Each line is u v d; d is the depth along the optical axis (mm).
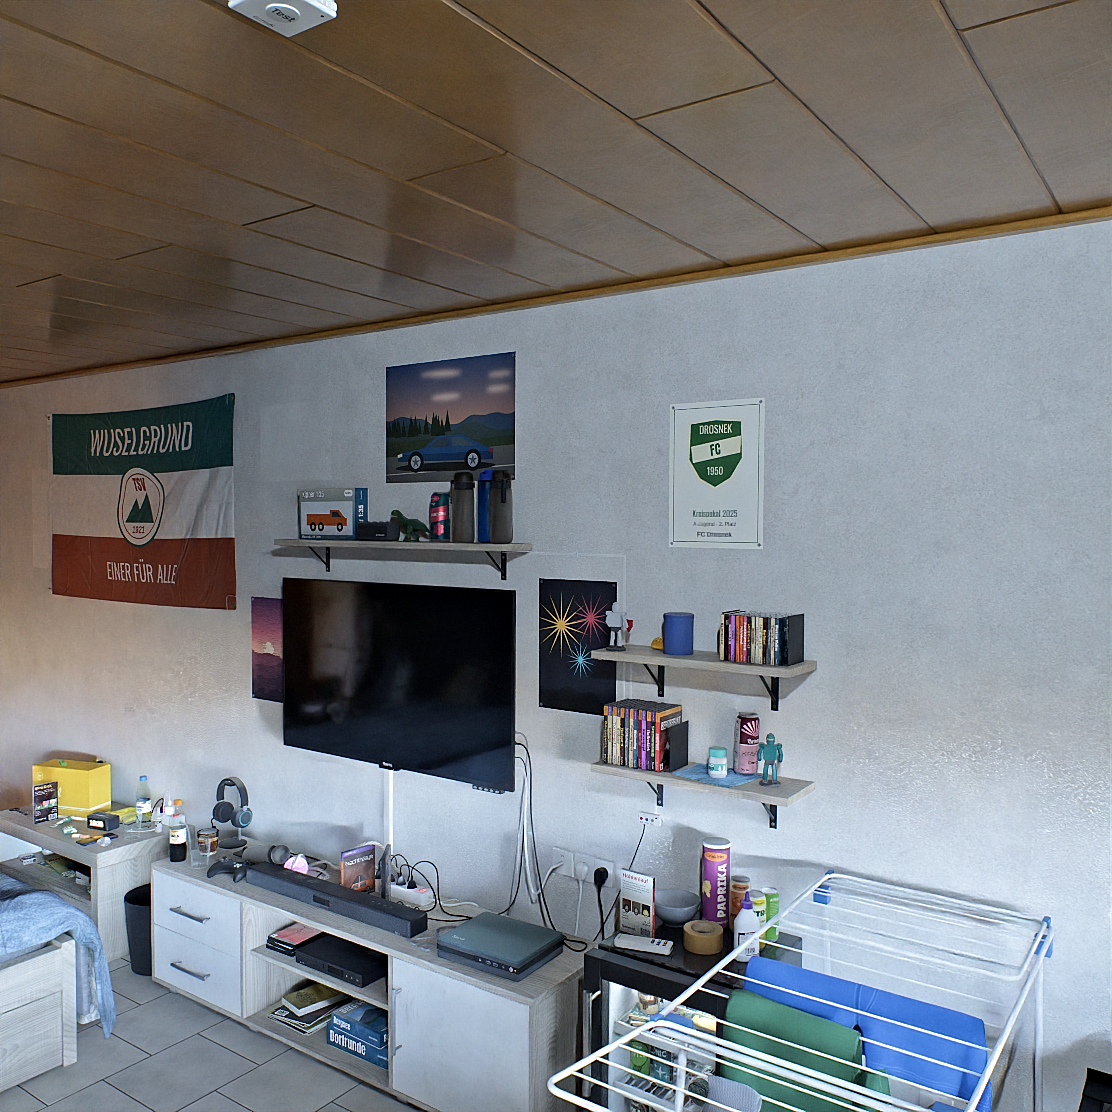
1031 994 2332
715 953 2502
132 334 3725
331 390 3678
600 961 2478
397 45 1452
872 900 2369
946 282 2399
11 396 5076
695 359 2799
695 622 2821
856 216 2248
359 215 2260
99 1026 3428
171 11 1358
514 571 3198
